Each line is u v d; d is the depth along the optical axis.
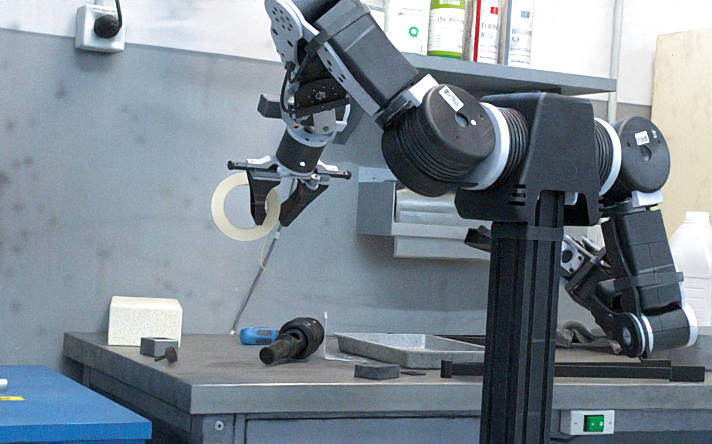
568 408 1.961
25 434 1.578
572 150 1.557
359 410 1.804
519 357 1.553
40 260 2.274
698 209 2.659
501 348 1.578
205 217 2.406
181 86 2.377
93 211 2.313
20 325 2.263
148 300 2.265
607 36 2.798
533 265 1.570
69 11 2.282
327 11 1.486
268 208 1.782
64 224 2.291
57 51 2.275
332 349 2.247
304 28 1.467
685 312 1.655
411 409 1.841
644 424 2.064
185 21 2.376
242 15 2.425
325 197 2.514
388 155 1.483
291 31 1.484
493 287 1.593
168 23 2.362
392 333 2.347
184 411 1.714
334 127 1.669
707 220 2.534
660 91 2.783
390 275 2.583
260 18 2.441
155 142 2.359
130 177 2.340
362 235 2.553
